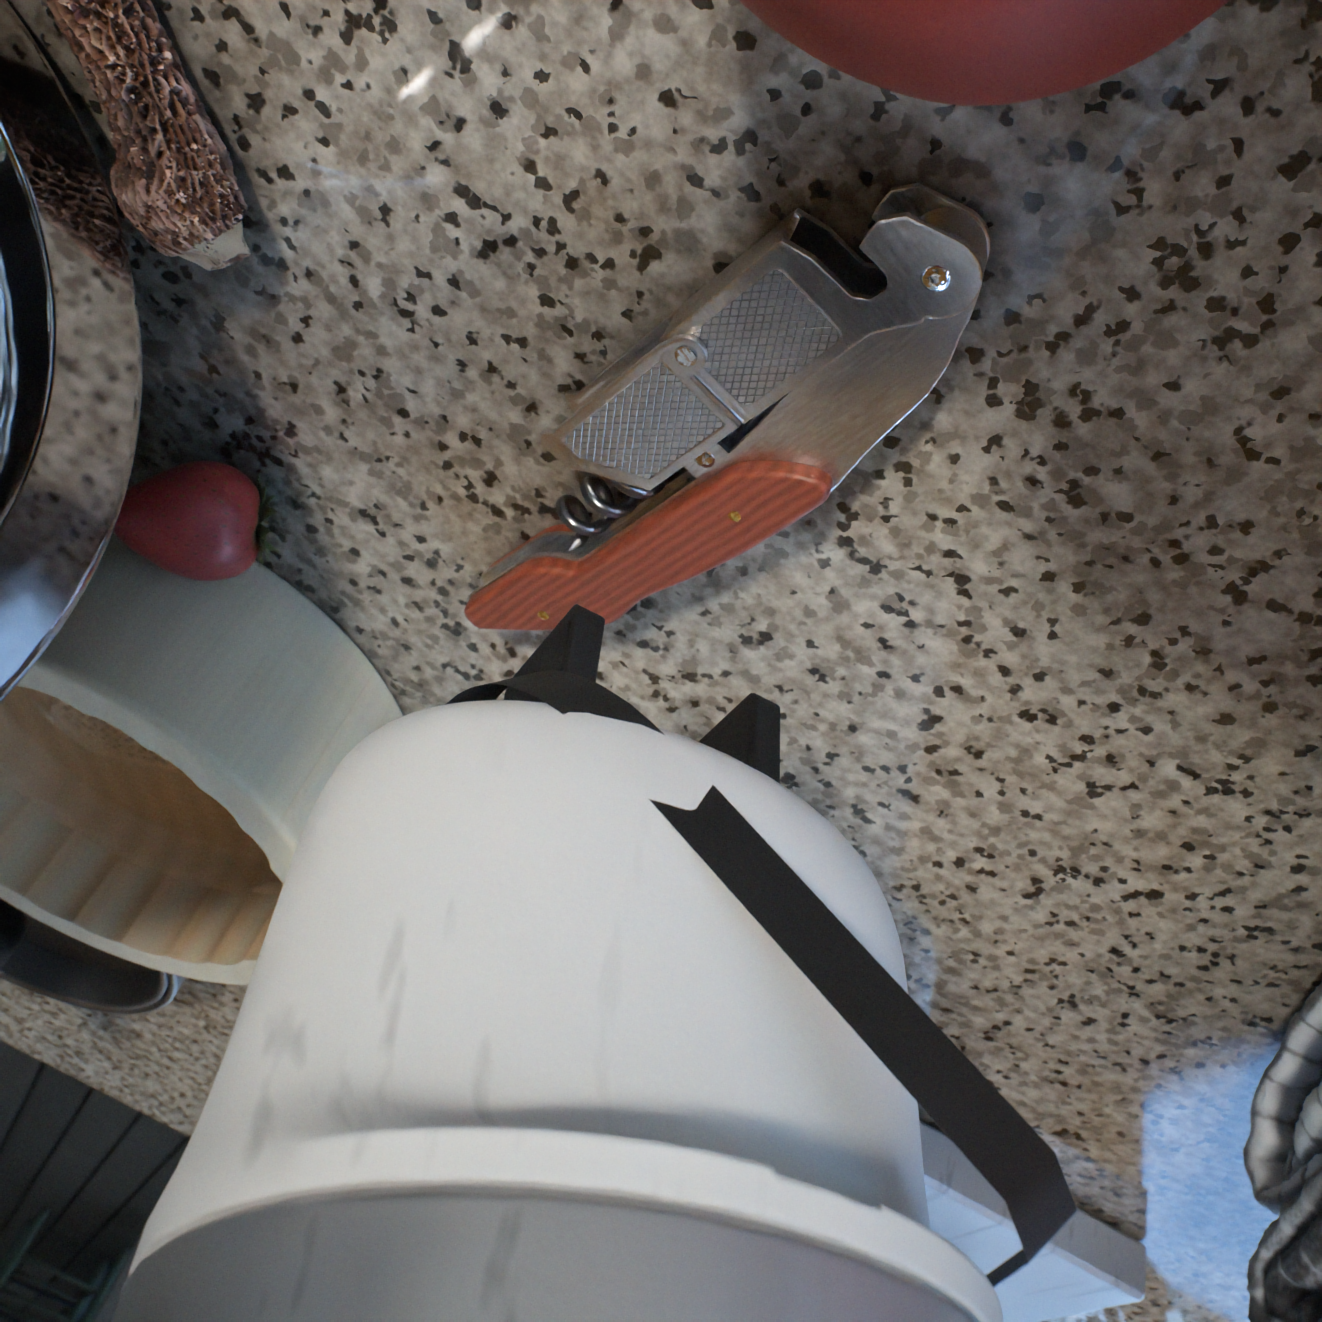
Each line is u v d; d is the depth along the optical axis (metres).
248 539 0.247
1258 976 0.272
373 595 0.271
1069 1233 0.359
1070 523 0.206
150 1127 3.810
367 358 0.226
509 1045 0.104
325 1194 0.091
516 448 0.231
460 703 0.136
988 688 0.237
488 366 0.219
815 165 0.178
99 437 0.186
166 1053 0.505
